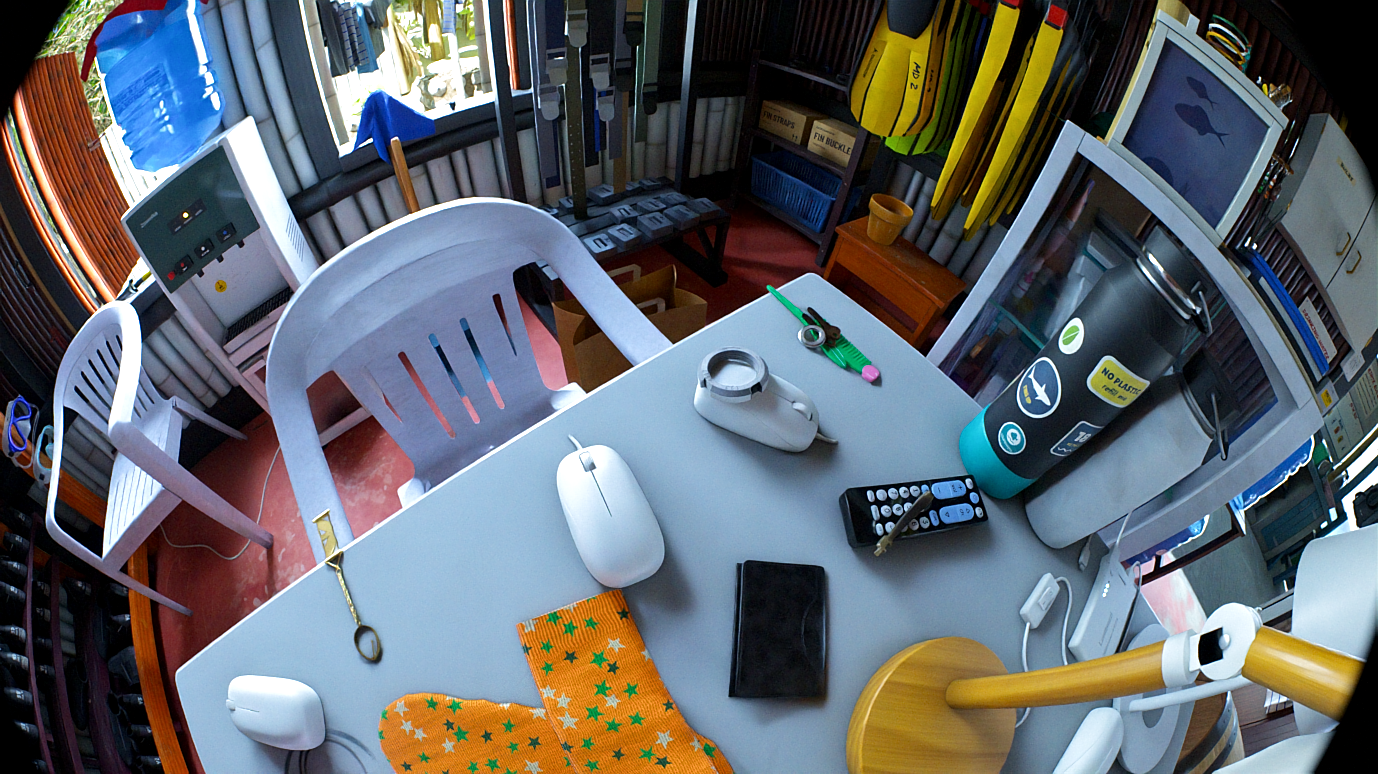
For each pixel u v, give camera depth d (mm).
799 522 317
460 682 227
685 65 1044
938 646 236
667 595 279
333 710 191
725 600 279
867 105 733
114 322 403
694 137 1629
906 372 420
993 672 220
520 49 910
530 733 209
